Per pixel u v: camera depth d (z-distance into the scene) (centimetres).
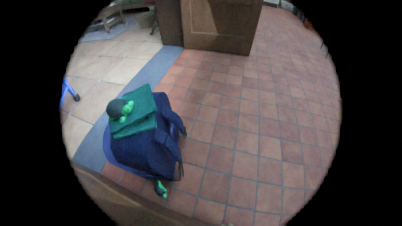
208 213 55.7
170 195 60.7
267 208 55.7
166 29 142.1
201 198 60.1
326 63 141.5
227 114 91.3
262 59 137.3
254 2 97.4
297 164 68.4
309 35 204.1
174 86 110.1
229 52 142.8
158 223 32.1
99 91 108.4
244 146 76.5
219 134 81.6
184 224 38.3
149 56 142.8
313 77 119.7
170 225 34.6
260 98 100.7
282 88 108.1
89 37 208.7
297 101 98.7
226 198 59.8
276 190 60.7
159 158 43.2
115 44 170.7
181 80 115.0
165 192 57.7
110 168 67.9
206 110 93.7
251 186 62.7
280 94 103.6
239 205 57.5
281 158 71.3
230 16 113.4
